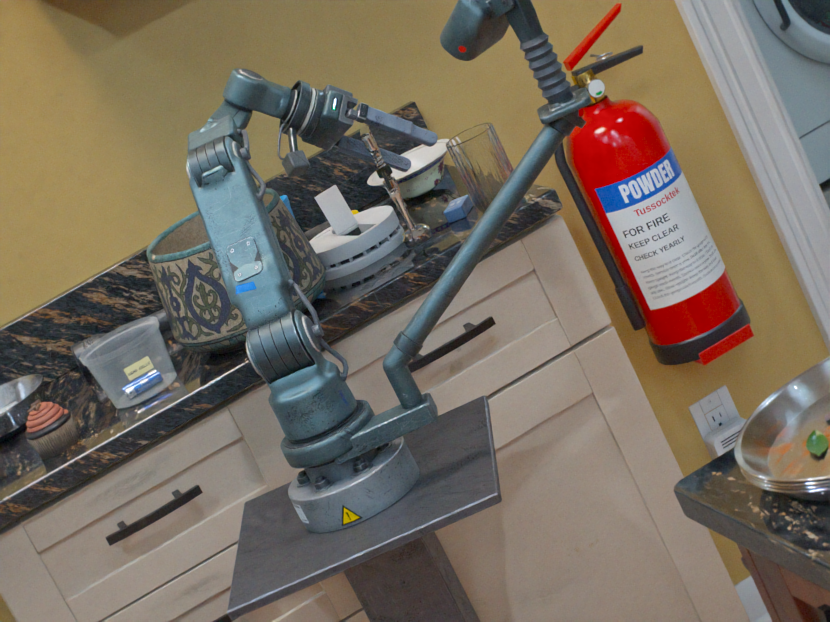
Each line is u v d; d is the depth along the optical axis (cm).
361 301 275.2
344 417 251.0
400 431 249.8
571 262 285.3
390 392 281.0
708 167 336.9
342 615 282.5
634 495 293.7
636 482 292.6
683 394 341.0
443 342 282.3
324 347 251.9
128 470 271.2
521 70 325.4
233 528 276.4
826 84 533.3
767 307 343.4
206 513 275.8
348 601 282.4
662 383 339.6
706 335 321.8
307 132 275.1
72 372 307.7
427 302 247.4
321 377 249.8
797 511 164.4
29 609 269.7
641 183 315.4
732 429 339.8
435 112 322.3
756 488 171.5
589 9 327.4
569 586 292.6
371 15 317.3
